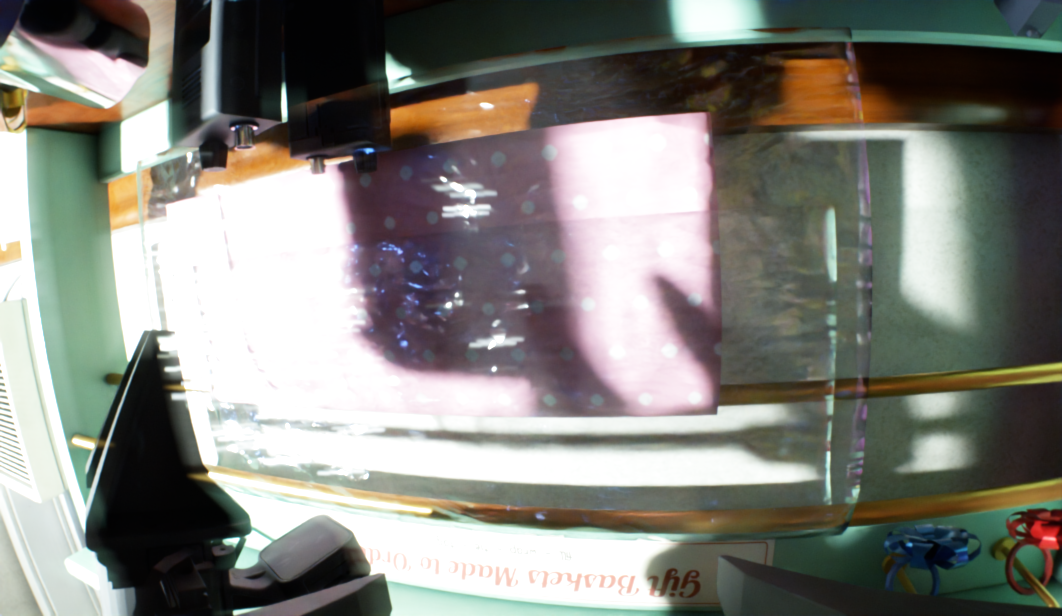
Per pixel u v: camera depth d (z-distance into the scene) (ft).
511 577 1.199
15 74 0.510
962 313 1.132
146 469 0.489
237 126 0.636
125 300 1.909
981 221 1.083
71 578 3.188
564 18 0.975
